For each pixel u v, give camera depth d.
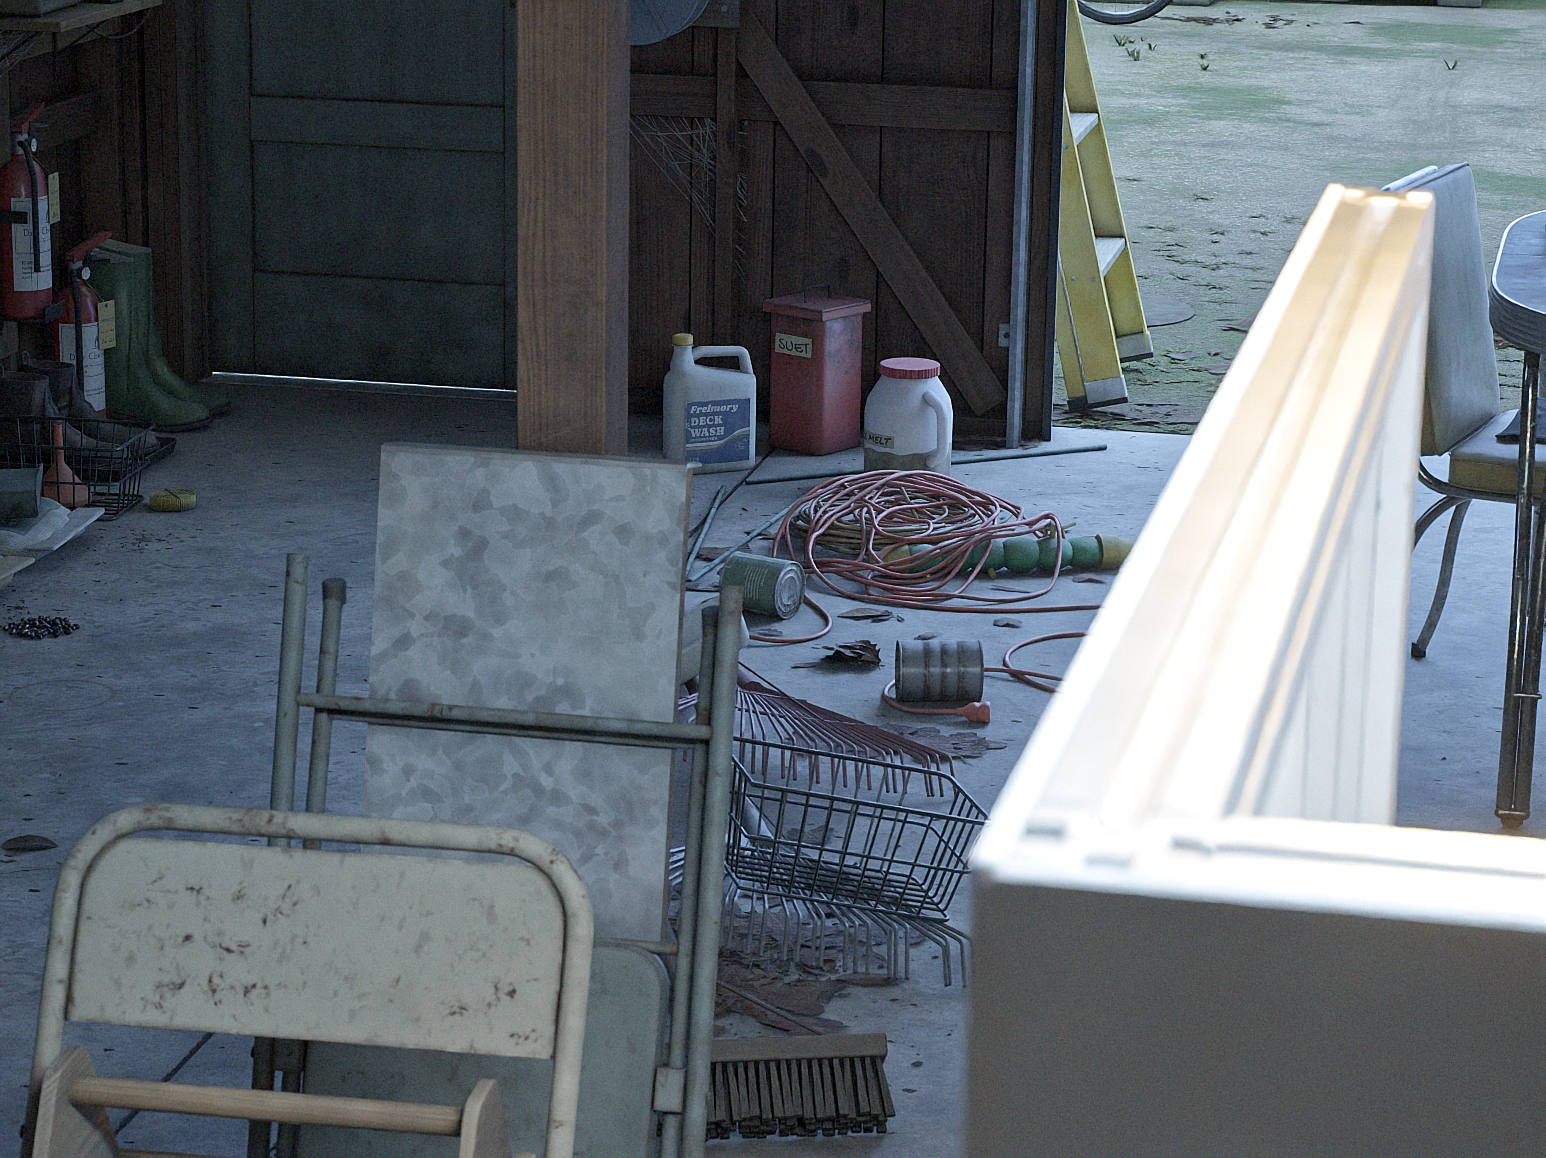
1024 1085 0.731
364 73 8.004
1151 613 0.906
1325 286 1.349
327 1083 3.393
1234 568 0.985
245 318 8.197
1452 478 5.709
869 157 7.789
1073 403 8.024
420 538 3.408
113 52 7.957
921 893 5.024
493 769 3.406
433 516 3.404
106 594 6.450
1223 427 1.119
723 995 4.629
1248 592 0.927
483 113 7.955
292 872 2.856
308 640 6.188
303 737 5.663
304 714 5.779
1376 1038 0.711
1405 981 0.707
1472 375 5.872
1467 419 5.844
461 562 3.401
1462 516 6.083
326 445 7.608
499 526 3.392
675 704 3.374
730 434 7.411
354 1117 2.720
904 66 7.721
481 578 3.398
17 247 7.295
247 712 5.784
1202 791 0.770
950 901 4.761
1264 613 0.908
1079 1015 0.724
